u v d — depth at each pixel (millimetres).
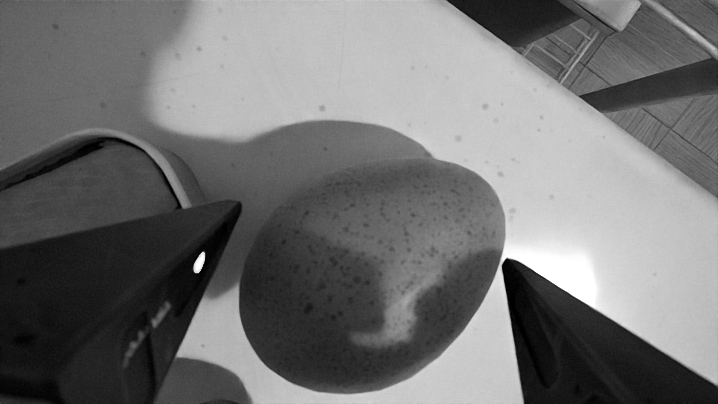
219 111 129
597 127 128
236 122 129
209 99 128
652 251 132
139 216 114
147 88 128
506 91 126
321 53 125
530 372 77
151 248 63
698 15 987
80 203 114
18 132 131
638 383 57
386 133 129
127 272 55
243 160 131
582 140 128
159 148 124
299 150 130
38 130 131
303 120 129
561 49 1005
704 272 133
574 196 130
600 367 60
